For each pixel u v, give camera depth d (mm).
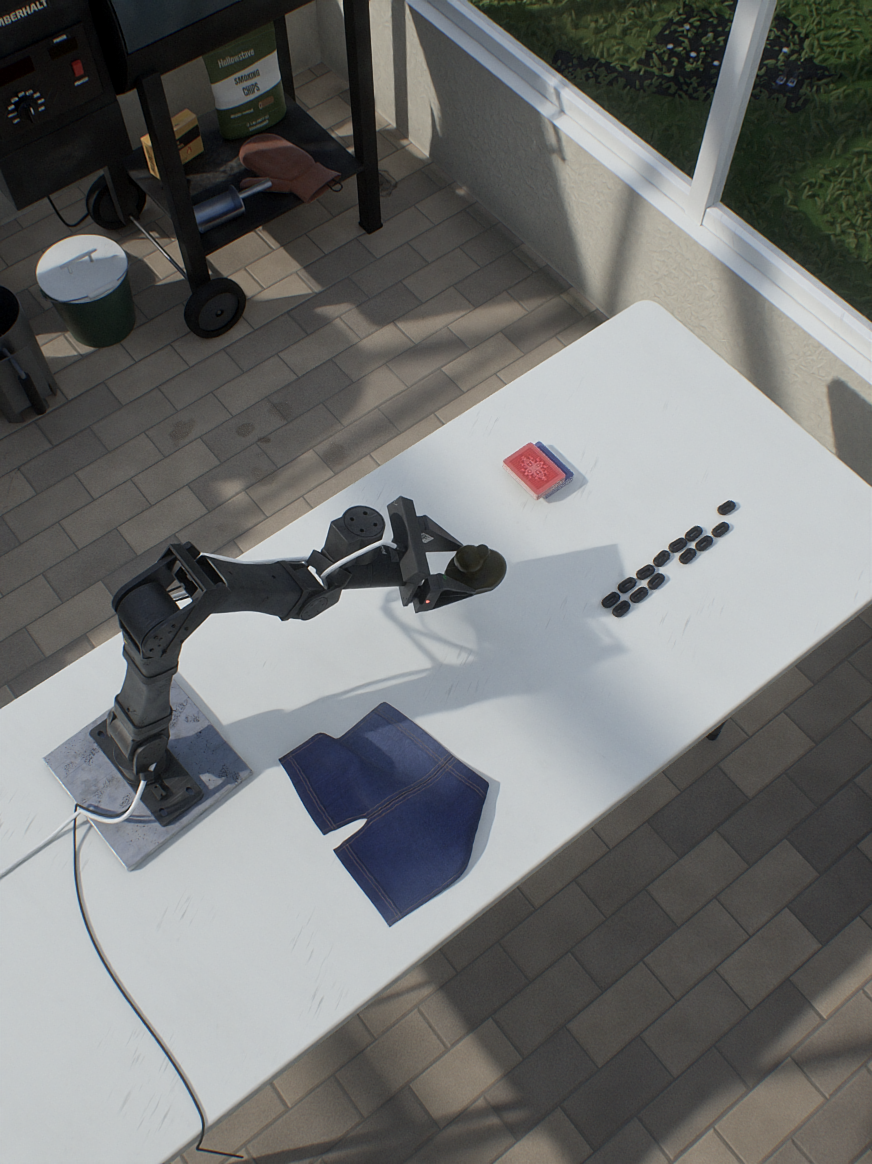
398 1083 2176
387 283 3101
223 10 2361
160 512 2774
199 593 1370
